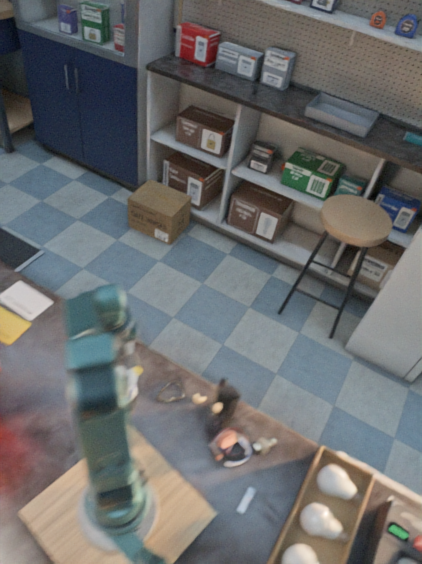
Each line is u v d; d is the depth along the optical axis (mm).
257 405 1973
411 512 843
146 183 2634
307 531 833
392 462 1864
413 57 1864
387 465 1853
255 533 844
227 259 2591
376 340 2094
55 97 2685
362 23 1794
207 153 2446
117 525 723
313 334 2287
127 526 723
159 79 2321
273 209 2452
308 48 2068
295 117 1976
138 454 907
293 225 2729
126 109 2463
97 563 763
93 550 776
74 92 2579
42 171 2950
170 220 2473
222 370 2073
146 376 1047
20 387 989
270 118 2385
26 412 951
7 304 1136
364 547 846
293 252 2558
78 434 537
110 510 680
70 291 2283
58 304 1159
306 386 2071
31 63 2603
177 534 813
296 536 844
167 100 2488
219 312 2309
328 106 2092
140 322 2203
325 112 1937
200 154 2430
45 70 2583
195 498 862
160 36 2306
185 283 2420
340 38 1967
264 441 943
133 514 716
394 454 1891
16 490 841
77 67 2424
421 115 1999
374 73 1989
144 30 2168
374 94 2049
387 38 1726
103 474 591
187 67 2211
